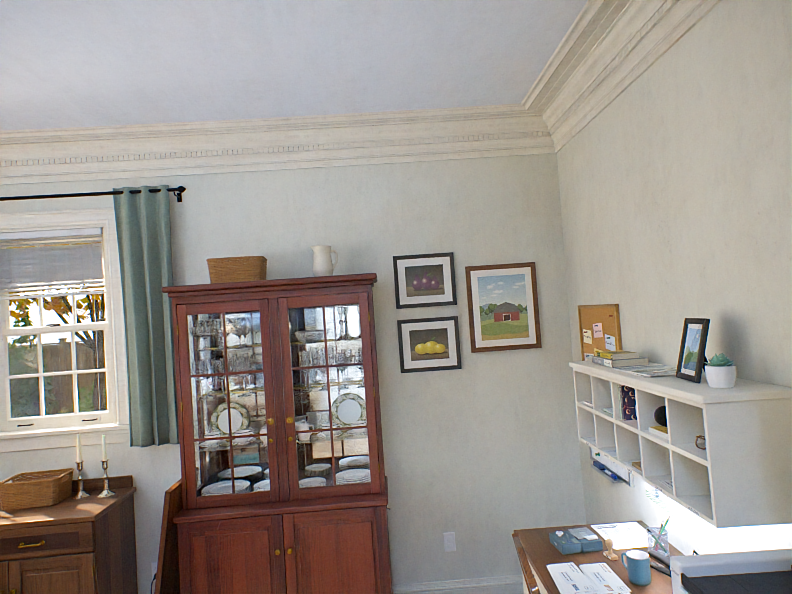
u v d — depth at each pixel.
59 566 3.054
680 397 1.799
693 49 2.120
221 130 3.525
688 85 2.165
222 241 3.645
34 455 3.569
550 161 3.729
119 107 3.103
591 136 3.132
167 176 3.646
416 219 3.689
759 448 1.690
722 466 1.685
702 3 2.018
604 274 3.077
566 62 2.887
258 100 3.124
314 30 2.412
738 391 1.712
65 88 2.829
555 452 3.672
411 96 3.214
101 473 3.578
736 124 1.900
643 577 2.191
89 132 3.399
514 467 3.661
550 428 3.676
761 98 1.775
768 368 1.824
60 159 3.572
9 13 2.161
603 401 2.602
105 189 3.632
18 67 2.587
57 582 3.053
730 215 1.961
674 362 2.402
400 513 3.629
